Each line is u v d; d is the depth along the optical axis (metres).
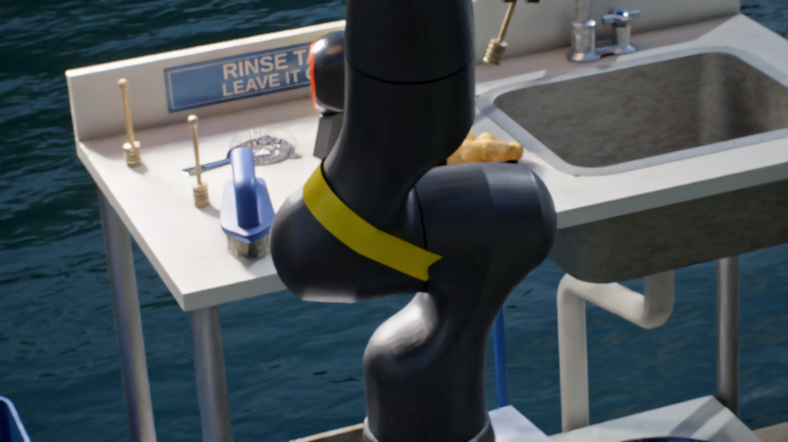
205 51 2.790
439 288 1.937
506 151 2.596
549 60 2.934
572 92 2.873
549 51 2.965
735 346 3.227
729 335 3.216
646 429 3.196
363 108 1.833
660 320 2.872
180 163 2.688
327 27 2.840
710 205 2.665
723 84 2.931
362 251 1.888
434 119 1.825
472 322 1.946
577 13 2.906
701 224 2.673
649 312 2.864
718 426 3.191
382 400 1.984
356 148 1.861
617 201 2.511
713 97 2.942
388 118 1.823
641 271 2.671
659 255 2.670
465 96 1.836
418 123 1.823
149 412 2.921
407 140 1.833
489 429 2.024
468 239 1.912
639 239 2.649
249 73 2.821
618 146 2.921
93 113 2.766
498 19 2.923
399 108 1.815
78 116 2.761
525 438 2.274
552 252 2.724
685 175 2.557
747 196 2.680
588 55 2.918
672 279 2.846
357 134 1.854
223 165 2.671
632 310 2.914
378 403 1.990
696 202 2.655
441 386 1.964
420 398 1.966
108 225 2.800
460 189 1.921
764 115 2.854
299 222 1.901
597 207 2.504
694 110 2.946
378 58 1.793
